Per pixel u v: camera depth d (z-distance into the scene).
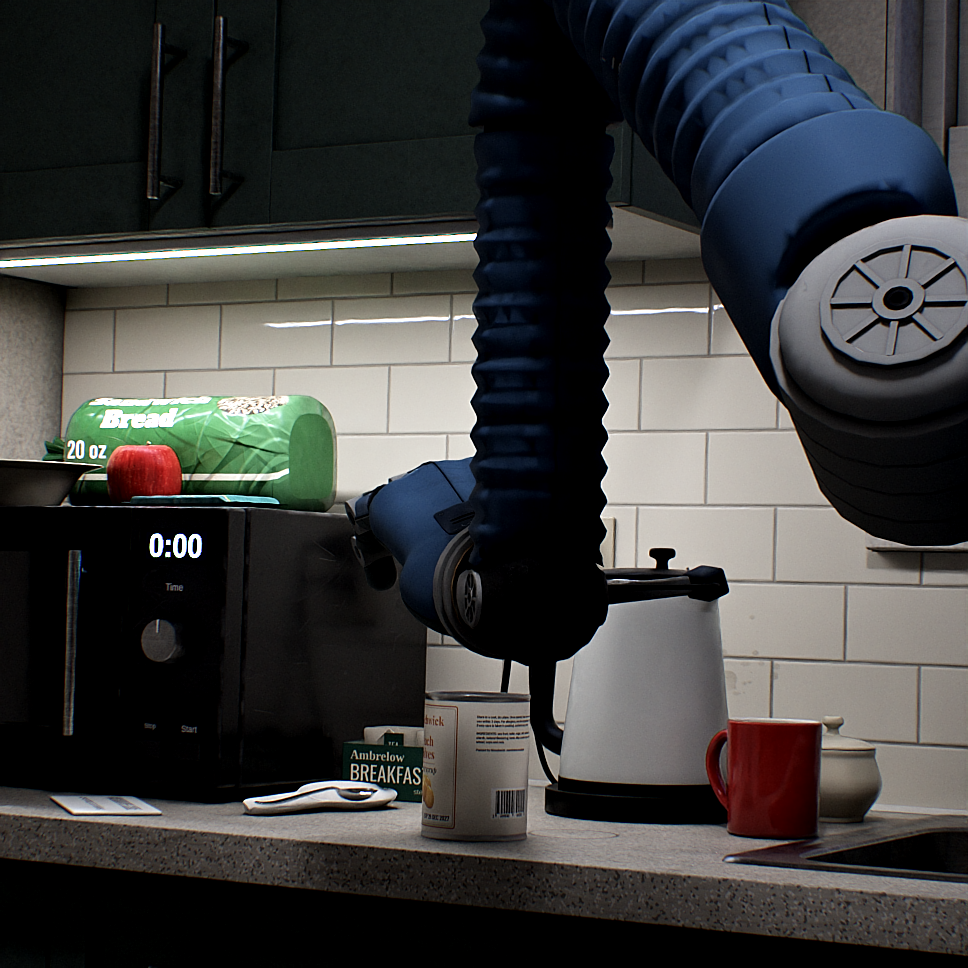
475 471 1.428
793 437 2.350
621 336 2.450
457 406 2.542
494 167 1.411
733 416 2.383
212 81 2.322
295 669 2.259
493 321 1.415
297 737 2.261
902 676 2.282
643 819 2.090
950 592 2.263
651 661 2.119
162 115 2.303
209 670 2.167
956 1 2.417
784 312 1.081
